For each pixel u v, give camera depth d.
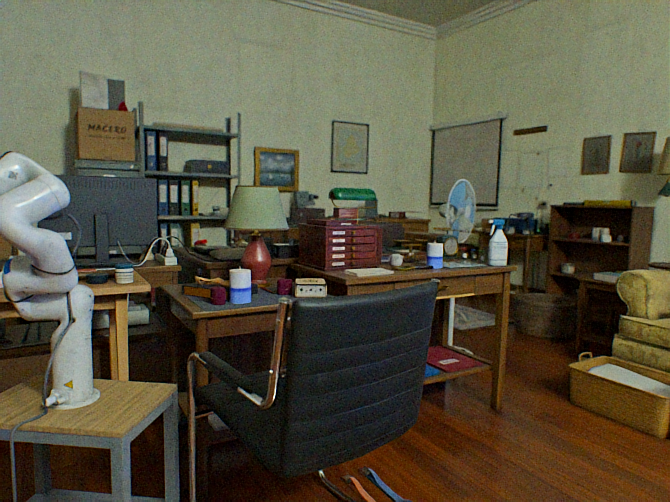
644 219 3.880
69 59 4.119
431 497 1.716
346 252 2.131
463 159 5.709
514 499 1.714
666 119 3.863
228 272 2.203
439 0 5.163
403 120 5.971
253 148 5.030
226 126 4.838
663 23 3.855
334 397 1.101
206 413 1.481
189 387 1.439
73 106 4.170
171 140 4.609
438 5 5.294
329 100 5.421
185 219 4.753
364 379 1.140
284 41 5.080
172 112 4.587
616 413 2.341
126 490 1.151
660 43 3.880
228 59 4.802
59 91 4.107
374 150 5.799
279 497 1.698
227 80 4.819
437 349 2.690
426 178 6.254
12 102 3.949
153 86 4.478
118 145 3.819
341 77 5.468
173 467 1.415
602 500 1.719
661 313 2.766
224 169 4.570
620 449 2.082
